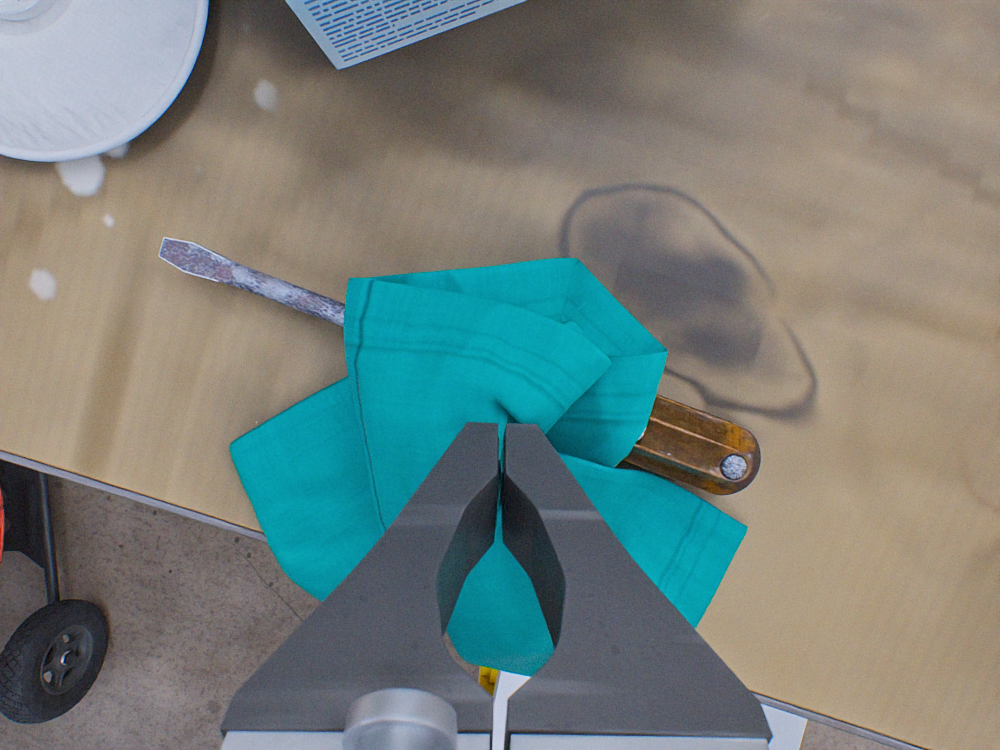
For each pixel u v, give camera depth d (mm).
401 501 175
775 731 639
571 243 201
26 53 180
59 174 202
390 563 109
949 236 198
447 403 158
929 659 217
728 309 202
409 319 171
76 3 180
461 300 171
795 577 214
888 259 199
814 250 199
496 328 164
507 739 86
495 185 199
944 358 203
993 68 191
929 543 211
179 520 1123
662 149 196
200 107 198
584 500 126
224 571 1134
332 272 204
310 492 205
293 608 1140
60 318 209
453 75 195
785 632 217
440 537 115
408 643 95
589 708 87
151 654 1159
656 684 91
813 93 193
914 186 196
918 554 212
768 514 211
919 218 197
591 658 94
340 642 95
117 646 1159
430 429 161
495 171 199
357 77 196
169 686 1167
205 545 1128
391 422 168
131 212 203
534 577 133
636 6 191
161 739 1182
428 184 200
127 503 1121
